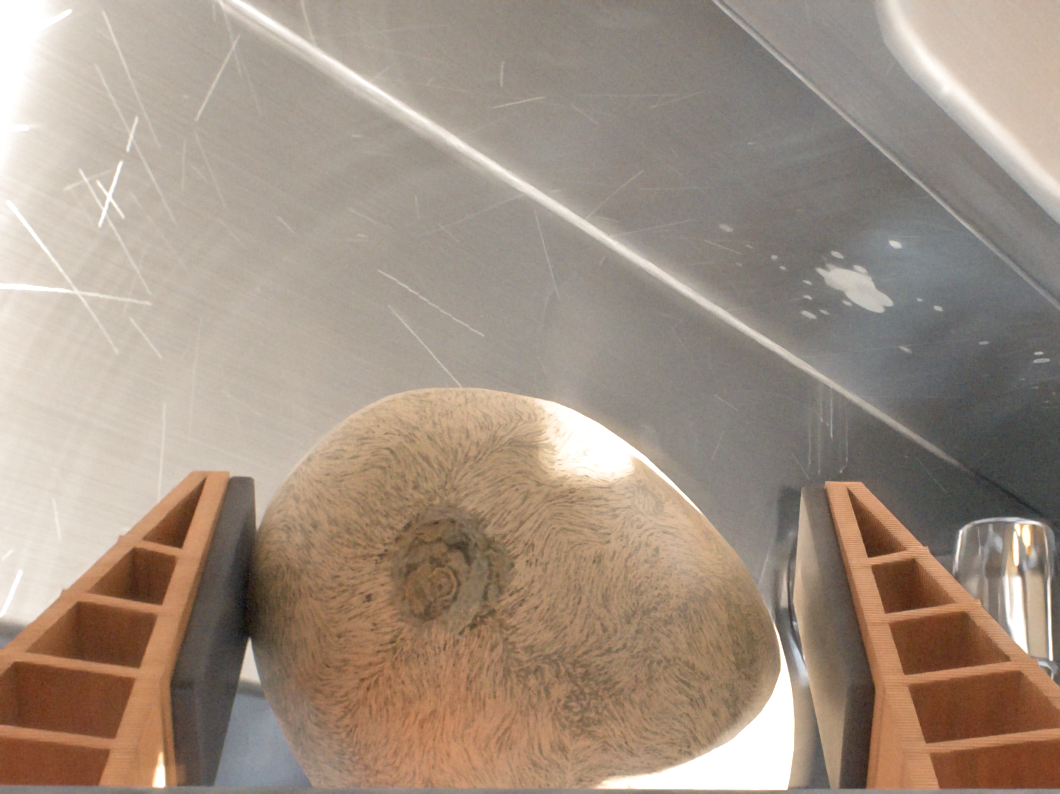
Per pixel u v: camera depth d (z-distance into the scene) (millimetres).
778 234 607
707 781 166
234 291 464
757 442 679
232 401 460
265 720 488
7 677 146
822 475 719
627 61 505
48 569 407
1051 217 591
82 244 425
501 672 158
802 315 670
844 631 162
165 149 450
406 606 161
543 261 579
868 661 159
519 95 522
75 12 431
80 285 423
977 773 145
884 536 176
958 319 674
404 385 516
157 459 437
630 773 160
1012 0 558
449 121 536
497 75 512
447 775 159
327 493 166
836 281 642
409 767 160
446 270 537
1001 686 155
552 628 159
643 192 579
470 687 158
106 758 138
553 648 158
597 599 161
